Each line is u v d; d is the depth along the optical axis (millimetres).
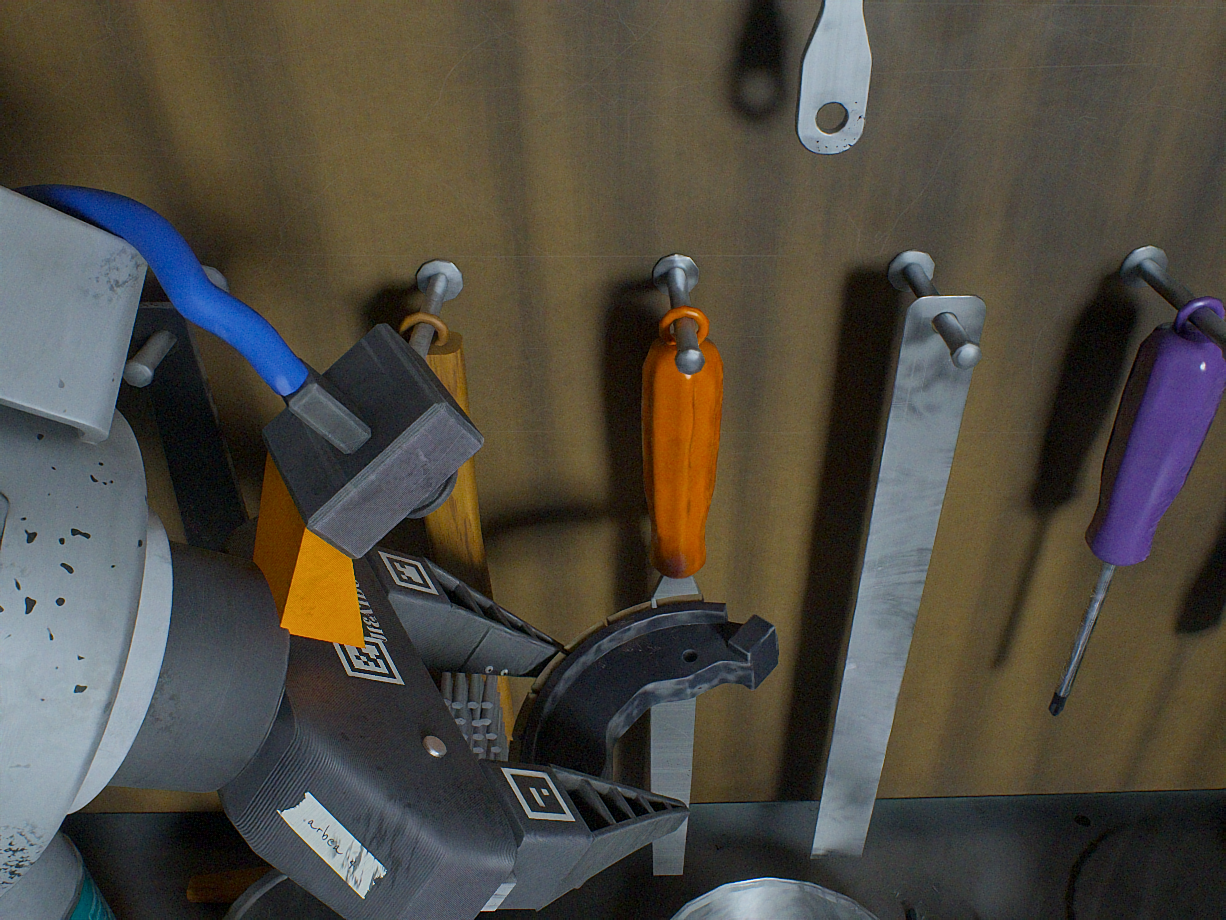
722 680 335
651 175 360
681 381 345
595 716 322
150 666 190
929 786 575
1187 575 480
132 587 173
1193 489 449
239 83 339
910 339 349
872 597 422
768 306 392
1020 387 415
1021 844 580
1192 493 450
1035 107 347
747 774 566
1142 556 398
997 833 586
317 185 361
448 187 362
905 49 336
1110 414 424
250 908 478
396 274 382
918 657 511
